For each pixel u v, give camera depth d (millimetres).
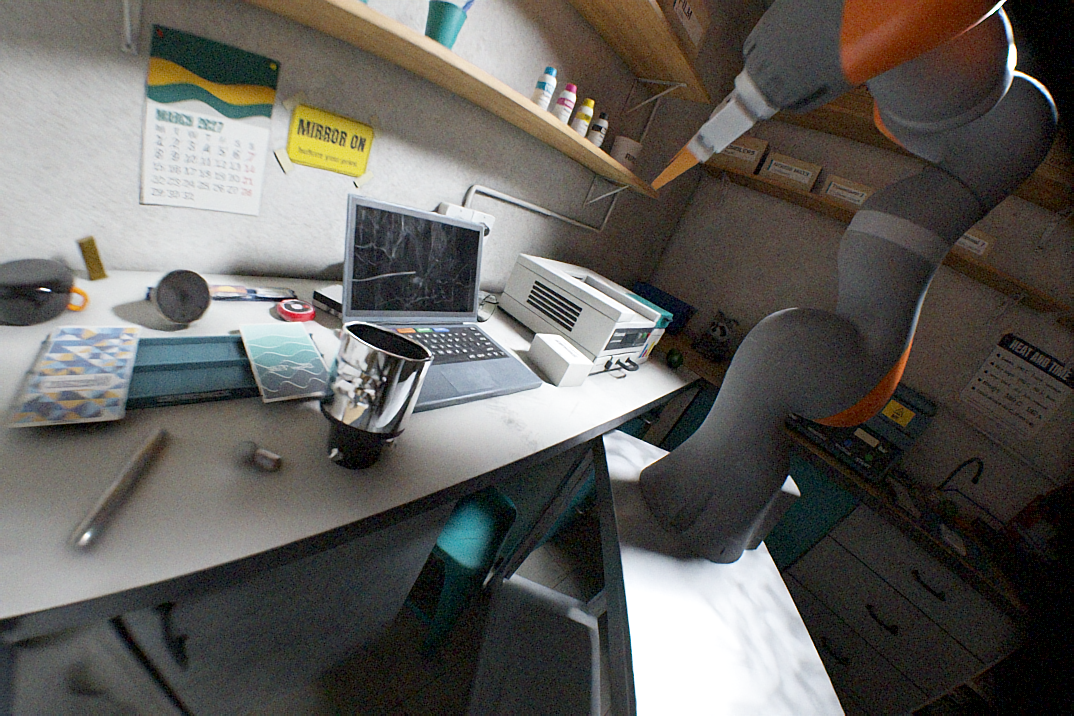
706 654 375
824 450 949
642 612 414
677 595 451
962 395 895
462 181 878
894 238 351
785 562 970
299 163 641
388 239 639
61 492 233
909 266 344
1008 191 257
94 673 300
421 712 785
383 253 638
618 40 834
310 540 297
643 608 420
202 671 399
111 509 237
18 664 229
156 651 317
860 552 807
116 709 363
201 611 326
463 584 800
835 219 1215
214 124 521
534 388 681
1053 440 658
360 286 620
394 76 647
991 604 528
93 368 335
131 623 273
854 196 1065
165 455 306
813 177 1156
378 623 695
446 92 724
